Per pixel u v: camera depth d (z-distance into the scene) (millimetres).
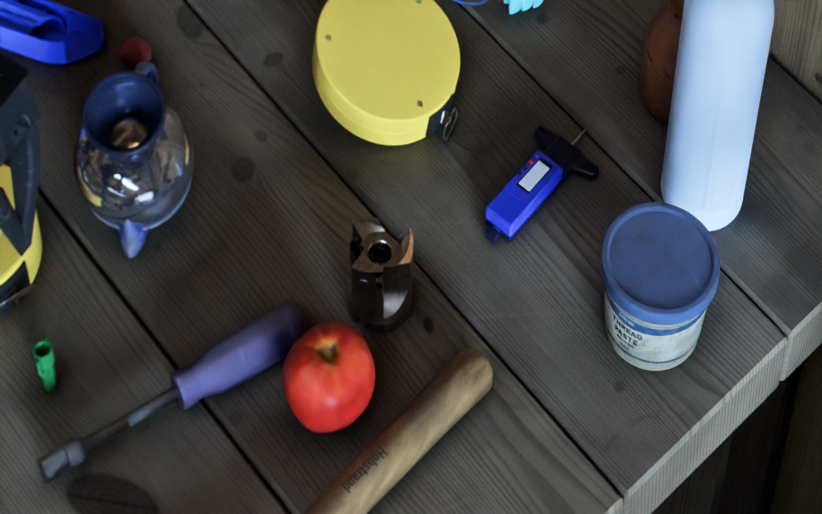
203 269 1214
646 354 1207
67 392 1136
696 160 1257
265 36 1360
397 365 1190
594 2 1444
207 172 1267
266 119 1308
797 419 1636
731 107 1222
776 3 1416
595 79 1389
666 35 1334
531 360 1211
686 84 1225
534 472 1155
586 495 1151
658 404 1205
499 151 1325
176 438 1128
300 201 1265
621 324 1199
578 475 1159
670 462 1189
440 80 1317
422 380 1186
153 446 1122
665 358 1211
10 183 1195
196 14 1370
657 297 1182
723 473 1544
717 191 1276
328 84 1283
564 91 1375
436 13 1347
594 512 1144
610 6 1444
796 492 1688
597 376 1211
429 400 1146
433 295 1232
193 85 1317
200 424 1137
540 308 1240
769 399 1541
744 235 1313
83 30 1324
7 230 1048
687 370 1227
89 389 1140
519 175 1291
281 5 1384
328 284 1223
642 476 1167
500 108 1353
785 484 1697
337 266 1234
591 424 1186
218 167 1272
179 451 1123
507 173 1313
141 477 1107
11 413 1120
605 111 1369
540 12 1426
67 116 1279
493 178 1308
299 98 1326
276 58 1348
